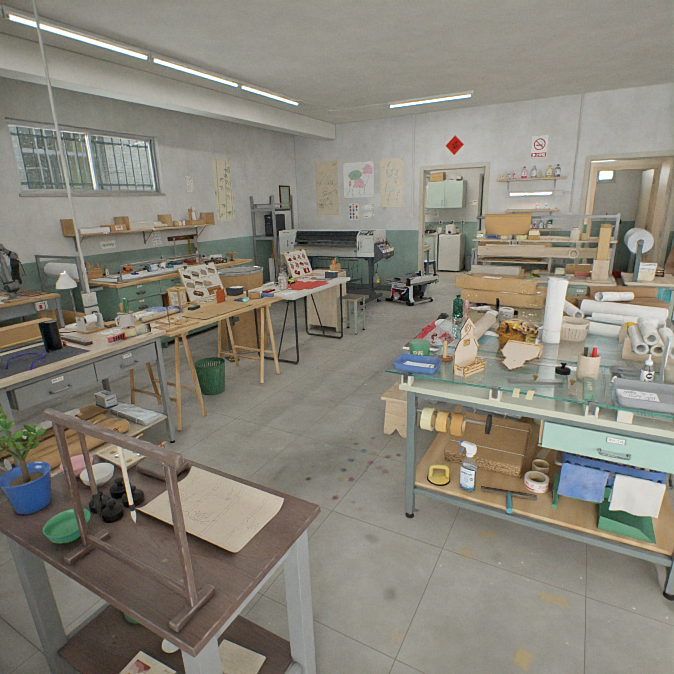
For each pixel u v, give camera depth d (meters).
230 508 1.226
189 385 4.070
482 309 3.134
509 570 1.920
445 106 6.591
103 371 2.538
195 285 3.881
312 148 8.103
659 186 6.580
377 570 1.947
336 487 2.533
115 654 1.377
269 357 4.690
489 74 4.957
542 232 6.639
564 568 1.918
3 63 3.357
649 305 2.878
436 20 3.426
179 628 0.868
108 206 5.195
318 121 7.289
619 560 1.947
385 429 3.096
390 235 7.829
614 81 5.364
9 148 4.227
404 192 7.498
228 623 0.996
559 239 4.794
